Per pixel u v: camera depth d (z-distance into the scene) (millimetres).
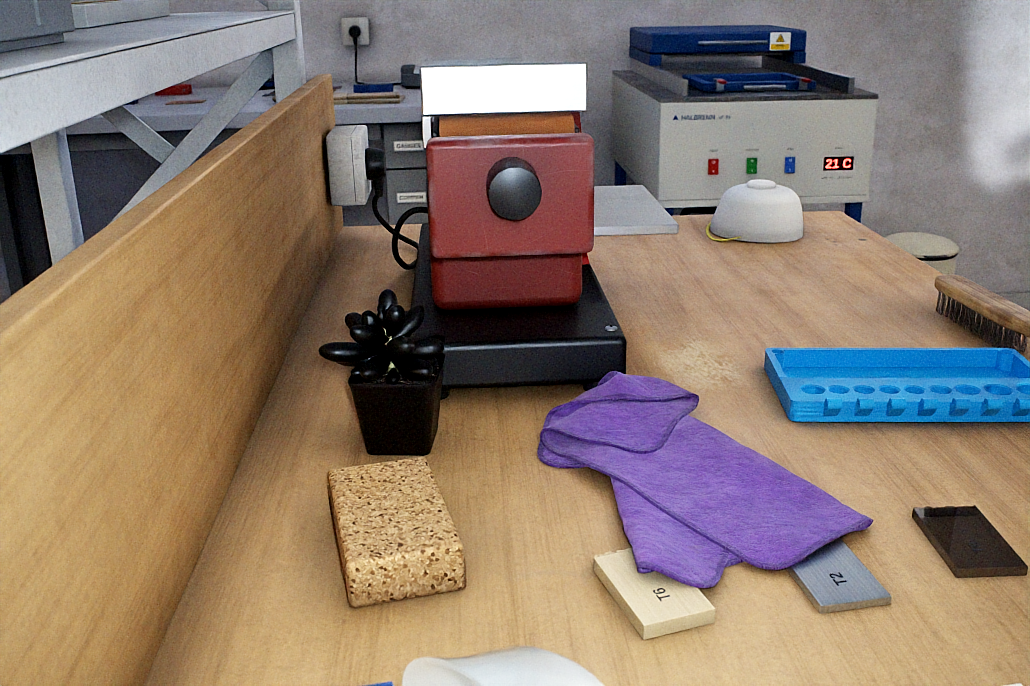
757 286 1026
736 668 463
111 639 419
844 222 1279
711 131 2460
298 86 1213
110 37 658
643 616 488
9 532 330
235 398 666
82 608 389
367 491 573
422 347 663
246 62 3136
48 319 369
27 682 337
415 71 2908
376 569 507
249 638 492
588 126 3273
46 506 360
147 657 464
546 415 736
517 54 3178
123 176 3237
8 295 3353
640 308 966
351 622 503
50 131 462
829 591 511
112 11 901
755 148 2482
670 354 848
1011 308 835
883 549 555
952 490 616
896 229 3461
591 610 509
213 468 601
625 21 3162
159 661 475
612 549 563
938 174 3400
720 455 641
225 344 644
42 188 1236
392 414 663
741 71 3052
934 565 539
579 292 810
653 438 673
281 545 573
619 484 616
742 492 607
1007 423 705
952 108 3322
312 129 1064
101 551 413
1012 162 3400
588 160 684
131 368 461
